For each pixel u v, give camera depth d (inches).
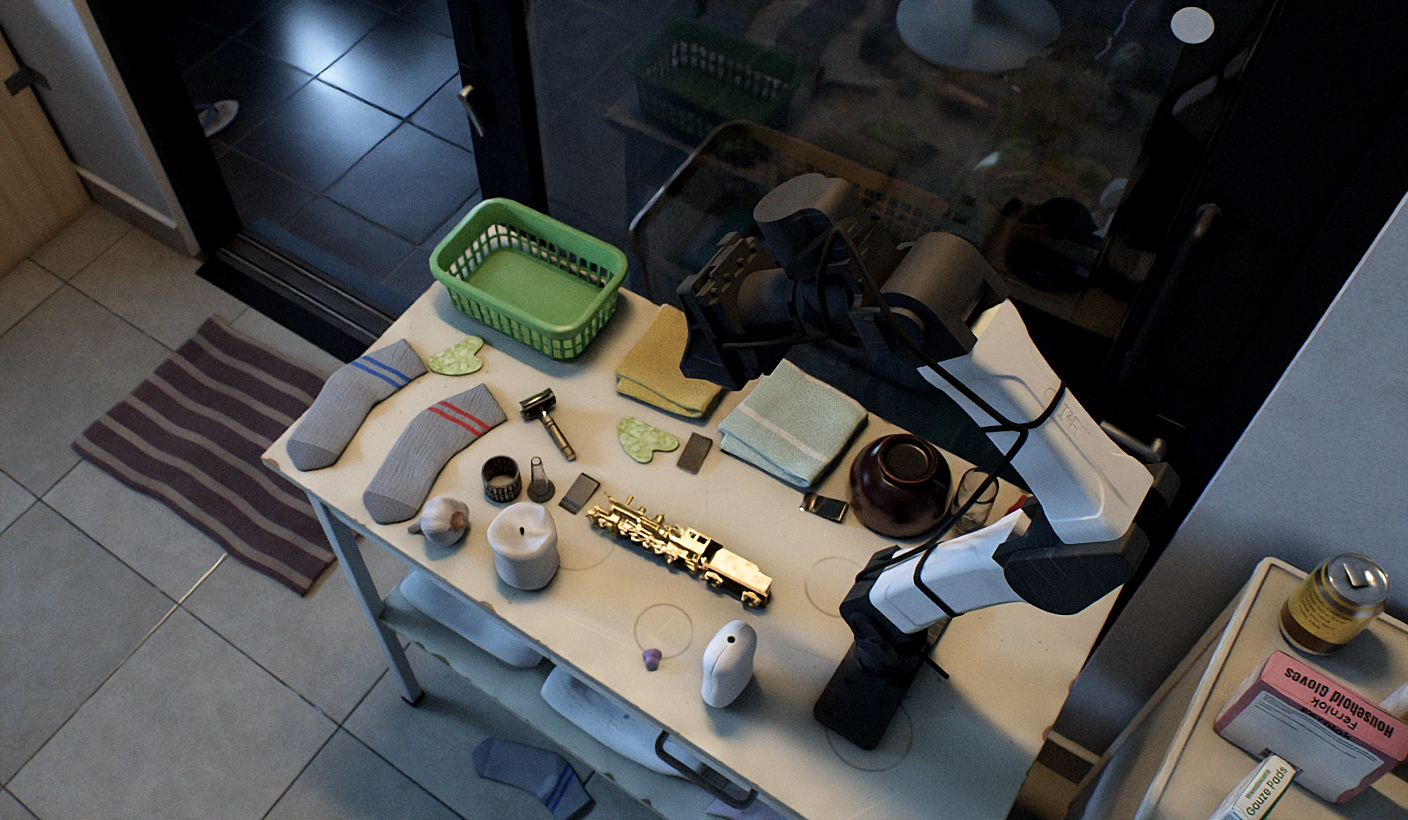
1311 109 38.74
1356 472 46.13
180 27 126.52
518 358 59.61
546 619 51.26
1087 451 33.15
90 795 78.77
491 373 59.15
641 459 55.58
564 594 51.91
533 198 69.83
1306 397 45.09
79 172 108.31
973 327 32.81
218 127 116.09
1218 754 45.89
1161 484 34.12
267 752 79.90
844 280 33.70
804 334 35.93
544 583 51.84
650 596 51.65
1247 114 40.16
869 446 53.00
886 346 32.78
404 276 104.26
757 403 56.23
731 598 51.41
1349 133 38.54
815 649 49.87
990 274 32.65
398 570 87.43
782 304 35.59
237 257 106.17
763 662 49.64
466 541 53.68
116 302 104.15
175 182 99.91
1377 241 39.18
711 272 36.59
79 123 100.88
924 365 33.12
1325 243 41.37
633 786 64.10
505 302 57.42
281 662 83.64
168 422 96.00
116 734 81.14
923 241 33.05
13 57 97.73
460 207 108.88
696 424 56.77
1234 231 43.55
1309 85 38.24
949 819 45.58
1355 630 45.60
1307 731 42.67
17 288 105.71
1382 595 44.66
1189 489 53.65
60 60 93.96
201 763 79.68
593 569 52.55
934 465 51.20
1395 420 43.44
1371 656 47.86
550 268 62.66
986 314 32.86
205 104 116.25
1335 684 42.29
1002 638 49.74
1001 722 47.67
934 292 31.65
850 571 51.88
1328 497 47.83
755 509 53.91
